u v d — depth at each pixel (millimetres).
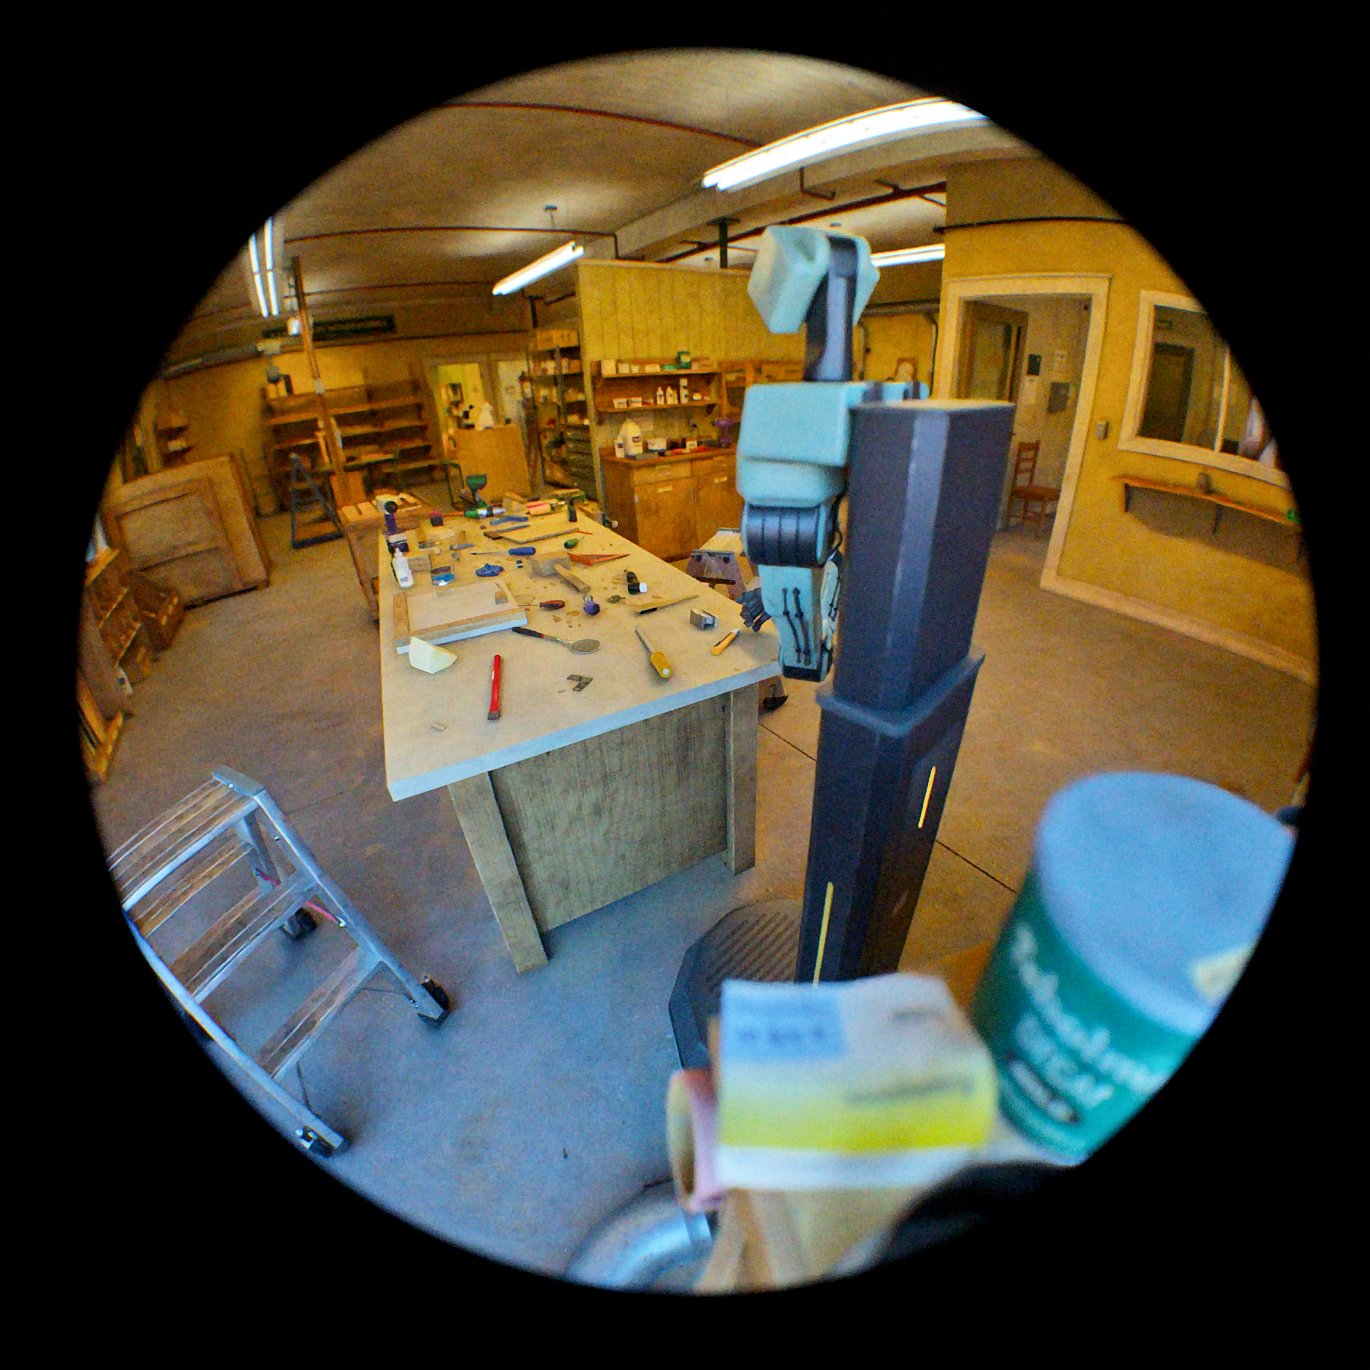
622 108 2833
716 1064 340
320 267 5472
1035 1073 242
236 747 2533
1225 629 3008
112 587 3022
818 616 937
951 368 3963
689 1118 323
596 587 1819
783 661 1071
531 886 1426
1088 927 206
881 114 2052
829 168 3512
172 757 2457
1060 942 224
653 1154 1097
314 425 8524
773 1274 214
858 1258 154
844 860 724
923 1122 219
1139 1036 188
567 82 2380
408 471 9741
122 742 2575
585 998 1441
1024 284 3304
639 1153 1099
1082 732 2390
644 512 4392
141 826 1999
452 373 11856
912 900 921
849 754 648
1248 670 2791
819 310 575
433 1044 1316
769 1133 229
